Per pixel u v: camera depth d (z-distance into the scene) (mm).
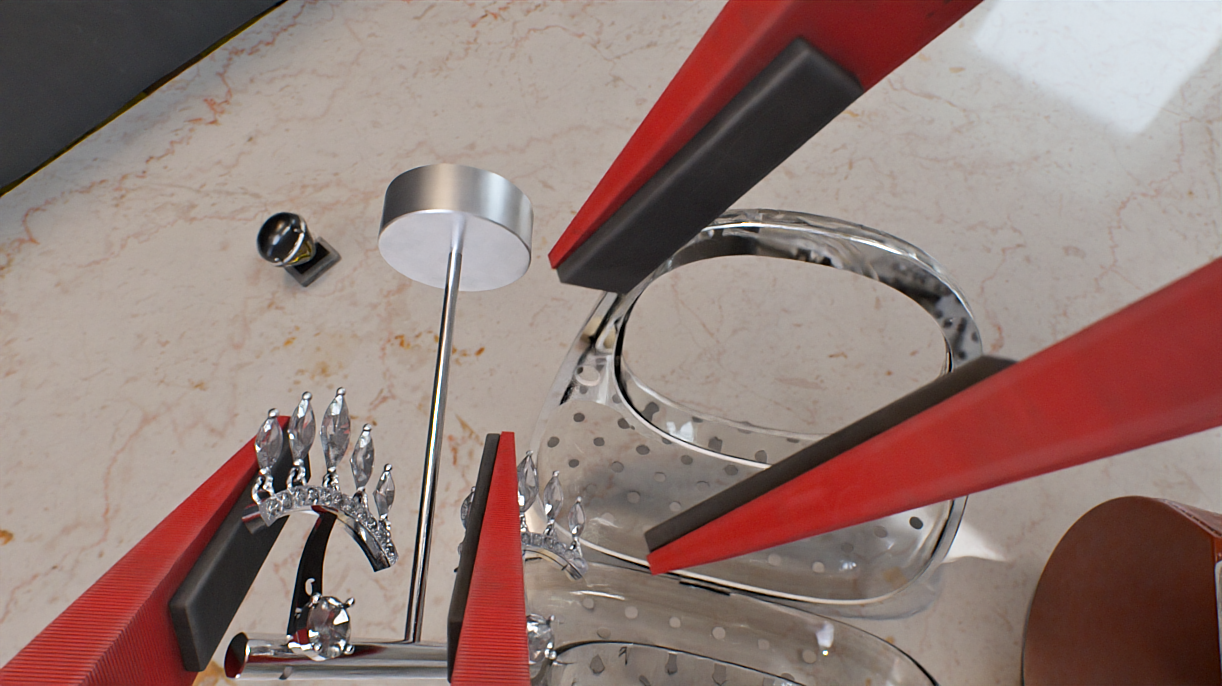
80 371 433
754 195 493
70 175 498
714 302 456
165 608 66
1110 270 468
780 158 65
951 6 57
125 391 427
